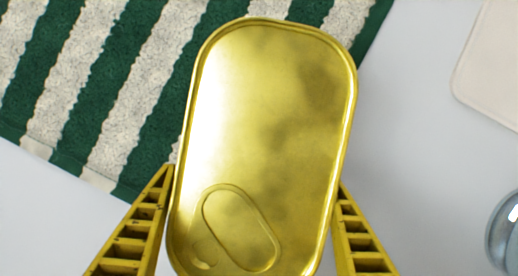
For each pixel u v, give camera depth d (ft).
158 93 0.749
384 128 0.805
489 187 0.838
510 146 0.832
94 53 0.731
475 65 0.793
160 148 0.761
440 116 0.811
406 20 0.784
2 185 0.757
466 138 0.821
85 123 0.744
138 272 0.402
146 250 0.428
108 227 0.783
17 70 0.722
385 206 0.823
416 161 0.818
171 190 0.542
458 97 0.797
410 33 0.788
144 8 0.730
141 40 0.736
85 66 0.732
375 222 0.825
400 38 0.787
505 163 0.836
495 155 0.831
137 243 0.436
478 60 0.792
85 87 0.737
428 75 0.800
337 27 0.761
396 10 0.780
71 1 0.717
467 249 0.851
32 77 0.726
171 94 0.751
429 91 0.804
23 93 0.728
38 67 0.725
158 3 0.731
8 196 0.761
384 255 0.451
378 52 0.787
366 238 0.473
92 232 0.782
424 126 0.811
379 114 0.801
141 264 0.411
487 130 0.824
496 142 0.828
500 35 0.790
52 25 0.719
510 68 0.800
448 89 0.807
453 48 0.798
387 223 0.828
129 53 0.737
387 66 0.791
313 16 0.756
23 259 0.777
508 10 0.786
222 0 0.739
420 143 0.814
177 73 0.748
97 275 0.407
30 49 0.720
